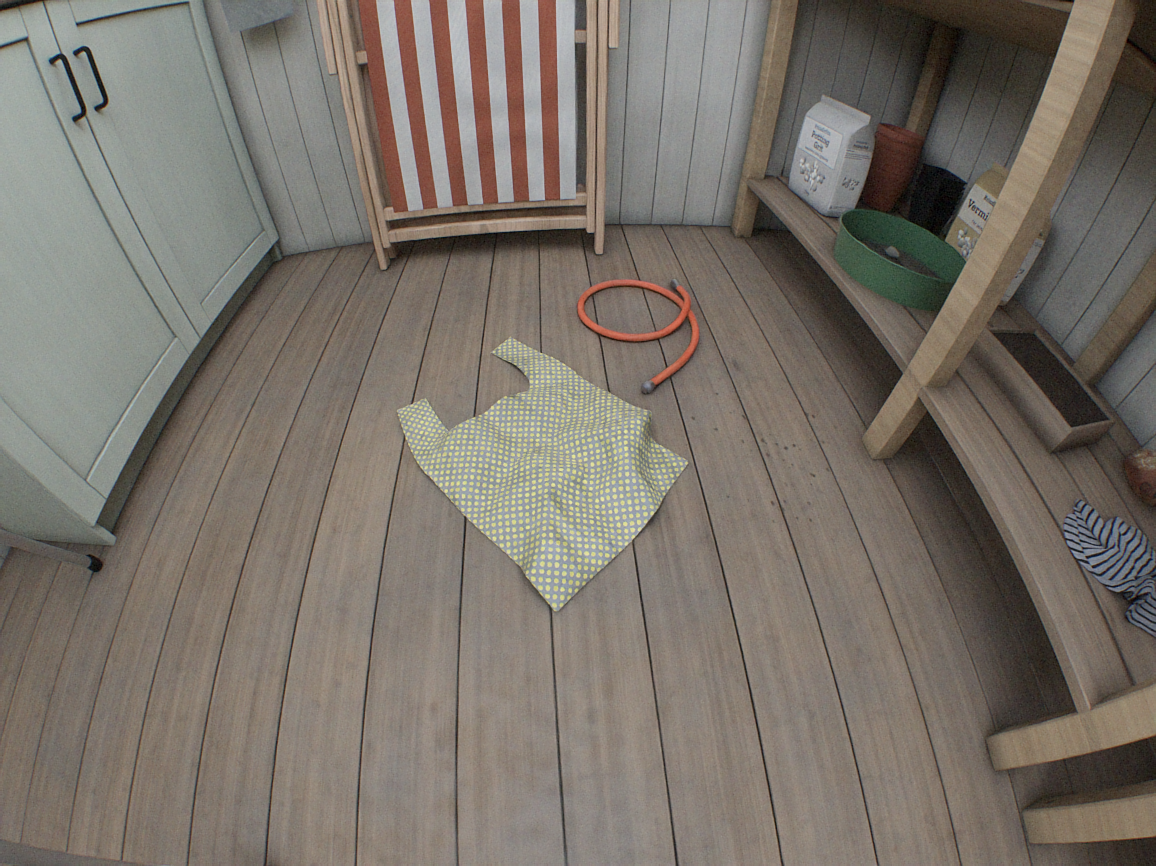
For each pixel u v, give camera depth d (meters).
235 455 0.731
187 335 0.805
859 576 0.595
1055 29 0.308
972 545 0.614
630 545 0.638
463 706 0.494
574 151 0.961
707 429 0.775
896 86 0.932
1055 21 0.276
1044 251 0.702
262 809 0.386
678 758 0.456
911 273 0.677
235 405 0.814
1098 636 0.328
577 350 0.904
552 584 0.578
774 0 0.767
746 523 0.658
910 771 0.415
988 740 0.414
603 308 0.997
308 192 1.089
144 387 0.681
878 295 0.744
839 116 0.838
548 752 0.463
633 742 0.470
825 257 0.825
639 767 0.451
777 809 0.409
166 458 0.723
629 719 0.488
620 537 0.643
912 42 0.829
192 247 0.805
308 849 0.366
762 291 1.061
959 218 0.785
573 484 0.686
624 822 0.411
